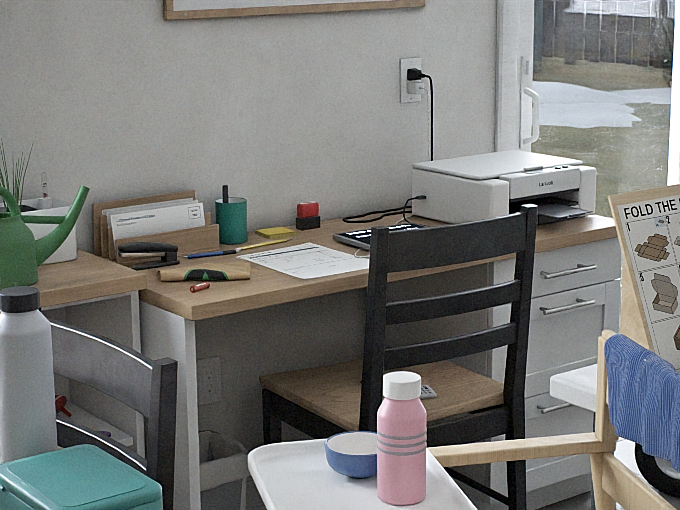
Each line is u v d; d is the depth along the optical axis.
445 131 3.884
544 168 3.622
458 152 3.926
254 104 3.492
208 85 3.403
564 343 3.608
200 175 3.434
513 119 4.013
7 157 3.125
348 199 3.722
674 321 2.451
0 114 3.098
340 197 3.704
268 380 3.358
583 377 2.459
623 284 2.490
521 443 2.151
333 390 3.291
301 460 2.072
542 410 3.535
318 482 1.990
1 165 3.120
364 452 2.054
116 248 3.184
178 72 3.347
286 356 3.689
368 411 3.013
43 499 1.764
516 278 3.172
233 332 3.574
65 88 3.180
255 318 3.608
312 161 3.629
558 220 3.578
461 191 3.547
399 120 3.779
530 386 3.547
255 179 3.533
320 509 1.898
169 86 3.339
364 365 3.003
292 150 3.585
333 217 3.702
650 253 2.452
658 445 1.953
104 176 3.278
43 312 3.225
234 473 3.326
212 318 3.528
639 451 3.823
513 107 4.004
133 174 3.322
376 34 3.682
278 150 3.560
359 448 2.057
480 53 3.911
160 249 3.183
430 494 1.945
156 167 3.356
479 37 3.899
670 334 2.439
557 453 2.147
